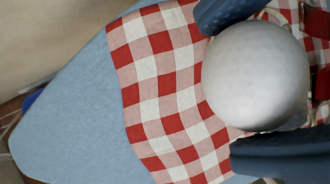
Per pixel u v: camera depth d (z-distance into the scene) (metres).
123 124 0.237
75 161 0.245
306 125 0.240
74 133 0.239
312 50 0.224
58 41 0.450
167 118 0.235
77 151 0.242
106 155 0.243
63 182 0.250
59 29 0.374
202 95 0.232
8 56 0.361
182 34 0.222
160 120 0.235
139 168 0.246
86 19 0.388
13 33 0.271
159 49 0.224
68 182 0.250
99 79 0.229
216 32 0.067
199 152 0.243
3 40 0.271
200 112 0.235
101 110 0.234
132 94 0.231
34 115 0.235
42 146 0.242
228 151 0.243
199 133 0.239
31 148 0.242
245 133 0.240
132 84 0.229
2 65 0.392
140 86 0.229
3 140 1.130
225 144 0.241
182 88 0.231
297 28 0.220
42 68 0.667
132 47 0.223
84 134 0.239
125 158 0.244
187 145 0.241
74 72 0.228
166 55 0.225
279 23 0.219
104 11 0.384
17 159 0.246
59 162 0.245
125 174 0.247
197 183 0.249
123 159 0.244
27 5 0.215
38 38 0.363
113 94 0.232
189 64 0.227
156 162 0.243
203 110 0.235
